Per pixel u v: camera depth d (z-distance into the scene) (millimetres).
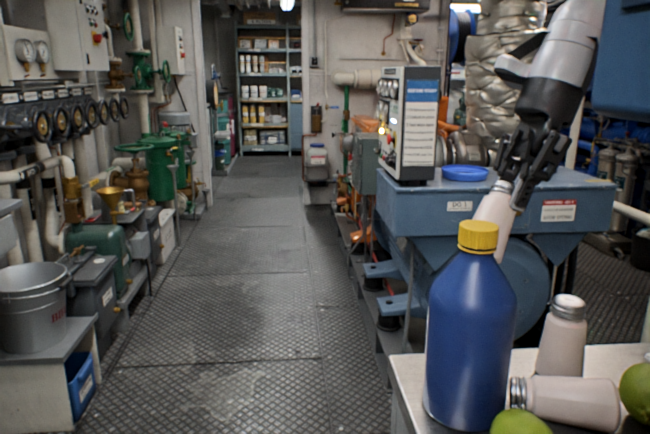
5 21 2532
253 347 2262
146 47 4189
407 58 4120
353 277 2984
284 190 5265
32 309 1635
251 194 5088
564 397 518
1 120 1818
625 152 3313
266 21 6848
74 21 2267
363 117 3463
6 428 1711
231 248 3531
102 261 2151
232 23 7209
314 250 3496
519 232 1795
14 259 2122
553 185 1763
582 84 588
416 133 1669
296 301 2717
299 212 4441
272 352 2223
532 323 1953
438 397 527
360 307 2625
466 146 2532
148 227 2815
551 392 525
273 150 7358
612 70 228
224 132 6260
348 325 2462
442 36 4380
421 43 4380
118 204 2493
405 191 1708
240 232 3883
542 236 1838
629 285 2934
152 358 2174
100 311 2054
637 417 521
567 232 1843
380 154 1929
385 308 2092
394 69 1697
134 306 2655
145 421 1782
